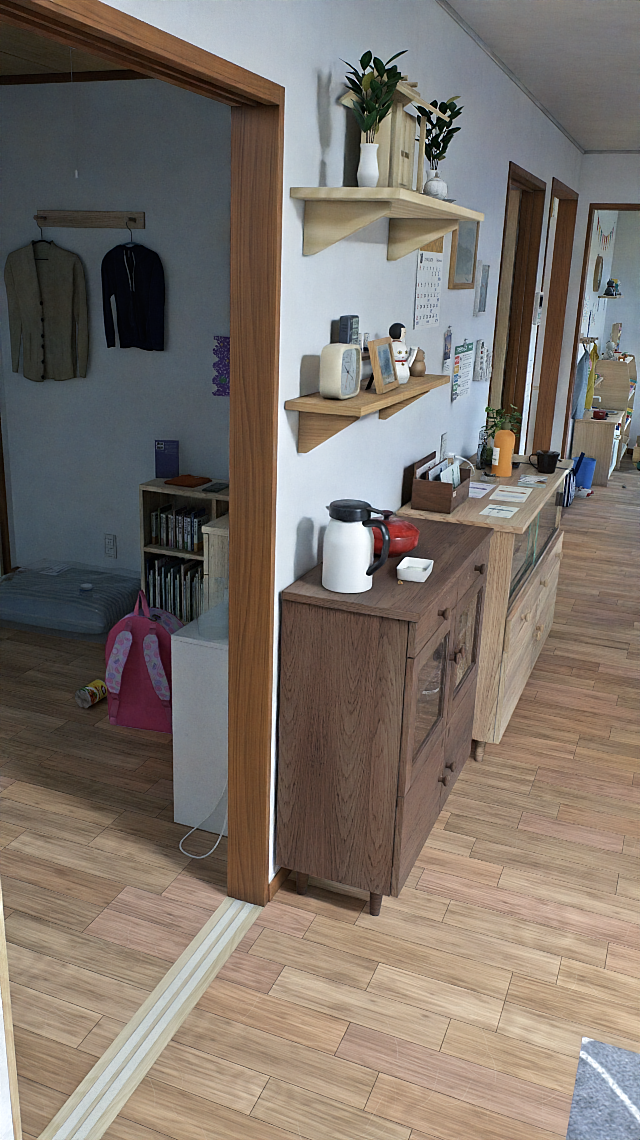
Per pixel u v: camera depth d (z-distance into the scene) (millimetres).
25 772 3099
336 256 2302
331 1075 1976
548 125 4705
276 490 2155
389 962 2306
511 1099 1934
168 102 3962
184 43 1534
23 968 2243
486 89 3439
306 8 1946
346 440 2566
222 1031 2080
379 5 2326
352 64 2220
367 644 2209
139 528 4618
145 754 3240
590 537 6163
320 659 2268
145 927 2397
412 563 2442
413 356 2536
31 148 4265
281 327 2060
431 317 3165
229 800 2428
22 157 4295
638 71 3659
